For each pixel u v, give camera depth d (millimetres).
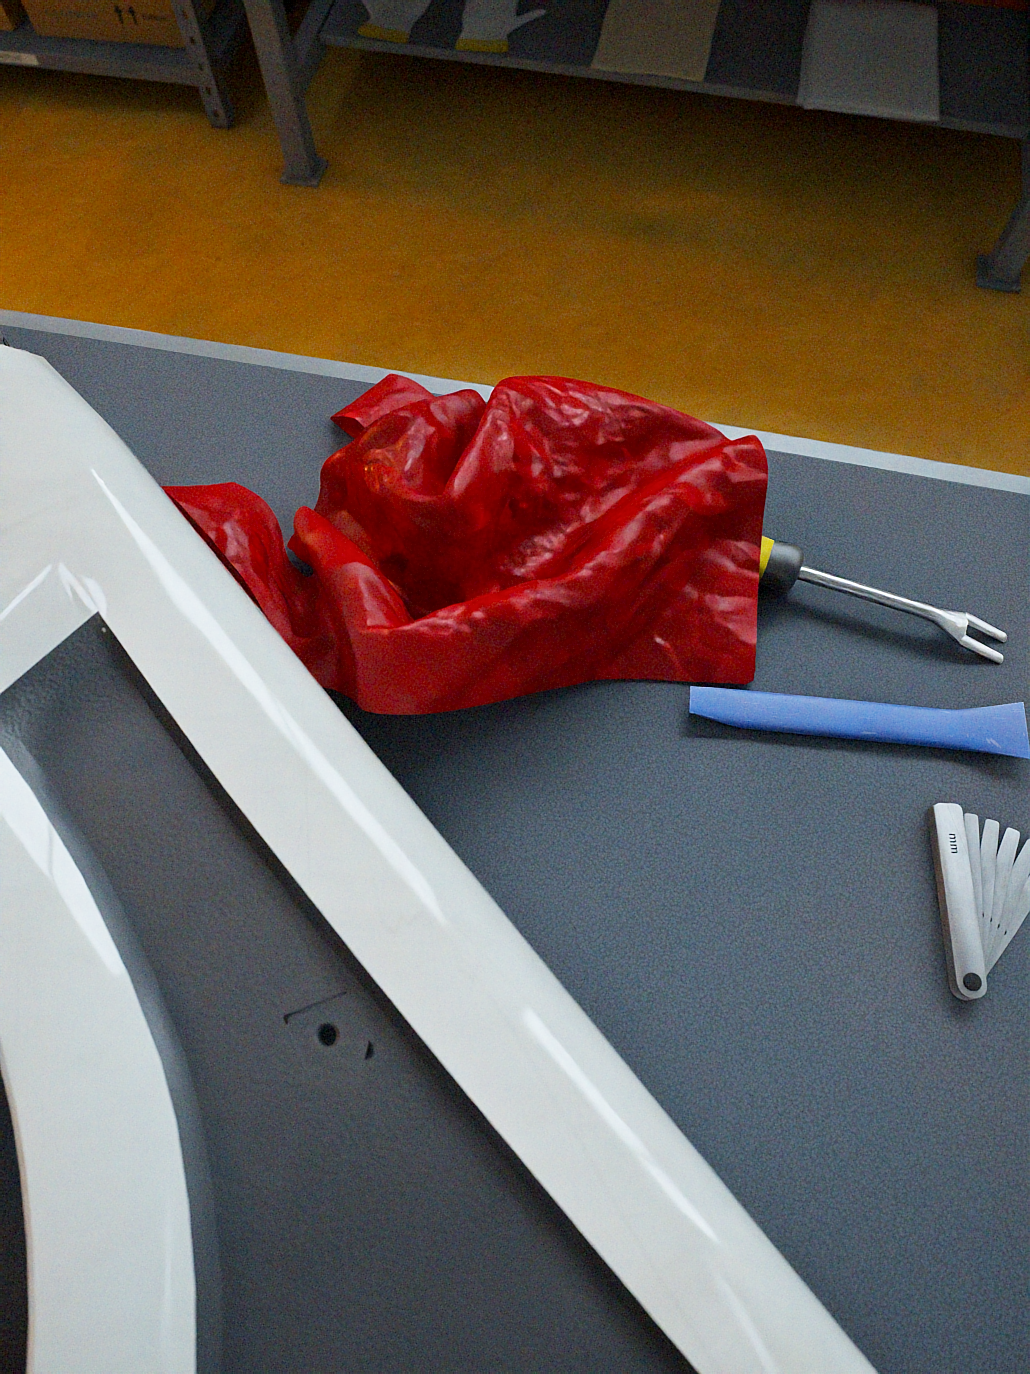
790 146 1901
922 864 497
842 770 518
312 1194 316
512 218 1826
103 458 433
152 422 618
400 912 347
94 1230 299
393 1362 298
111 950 339
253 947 348
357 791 371
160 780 373
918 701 534
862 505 586
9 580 398
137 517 418
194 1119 323
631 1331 301
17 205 1861
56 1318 287
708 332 1707
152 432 614
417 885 354
